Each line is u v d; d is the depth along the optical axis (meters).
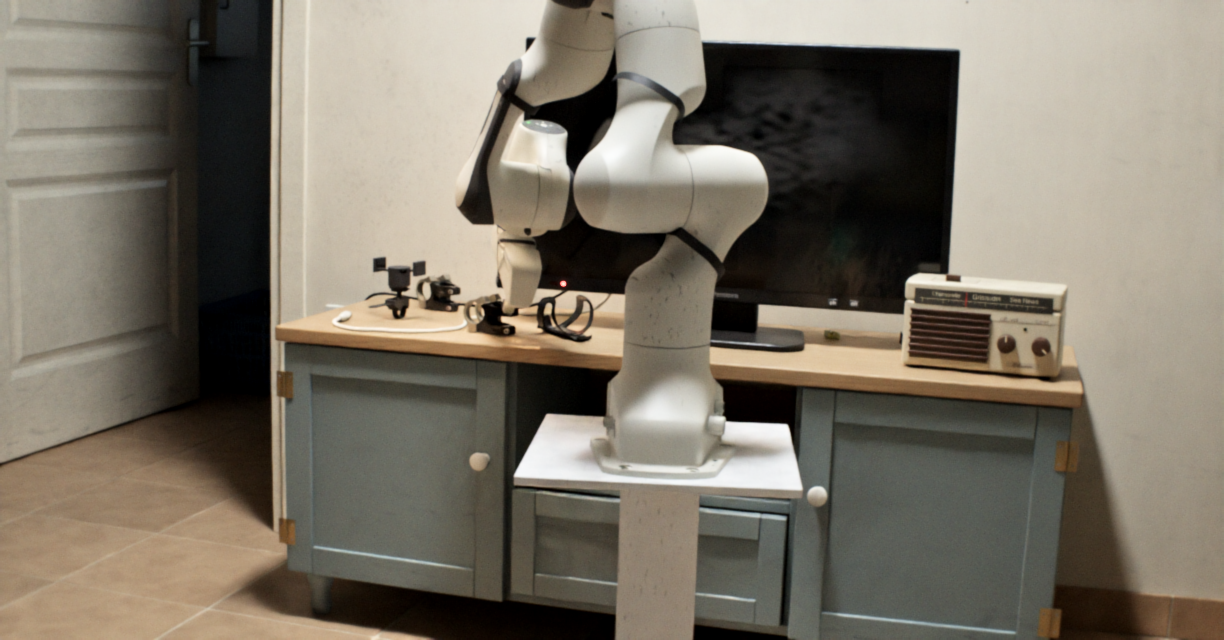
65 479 3.236
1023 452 2.064
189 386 4.080
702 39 2.543
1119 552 2.457
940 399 2.083
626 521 1.796
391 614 2.487
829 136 2.282
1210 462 2.392
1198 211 2.344
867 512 2.141
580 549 2.279
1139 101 2.348
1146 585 2.451
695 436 1.701
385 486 2.361
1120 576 2.462
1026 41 2.387
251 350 4.226
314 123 2.776
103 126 3.608
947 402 2.080
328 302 2.820
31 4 3.291
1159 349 2.393
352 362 2.340
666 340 1.754
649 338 1.758
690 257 1.758
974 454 2.085
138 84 3.743
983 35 2.406
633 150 1.712
